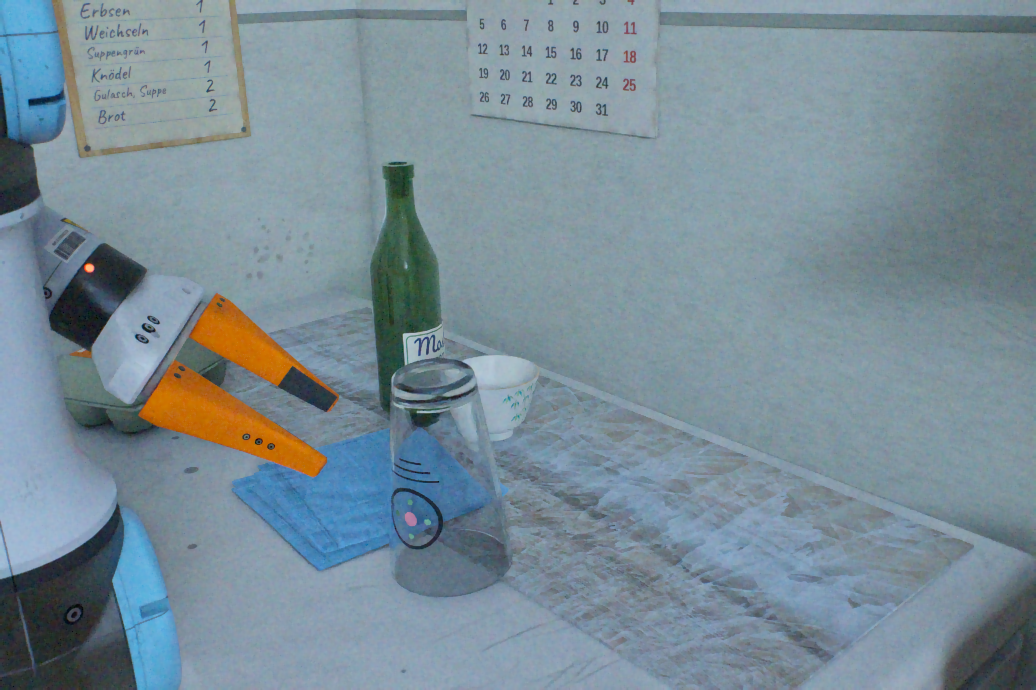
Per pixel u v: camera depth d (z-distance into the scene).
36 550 0.365
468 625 0.649
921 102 0.801
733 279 0.988
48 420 0.372
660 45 0.983
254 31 1.271
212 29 1.230
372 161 1.422
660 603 0.662
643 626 0.639
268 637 0.641
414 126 1.325
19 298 0.350
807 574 0.690
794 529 0.746
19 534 0.364
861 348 0.899
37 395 0.364
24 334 0.354
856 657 0.610
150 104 1.202
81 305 0.584
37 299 0.361
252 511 0.795
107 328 0.577
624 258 1.094
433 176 1.321
